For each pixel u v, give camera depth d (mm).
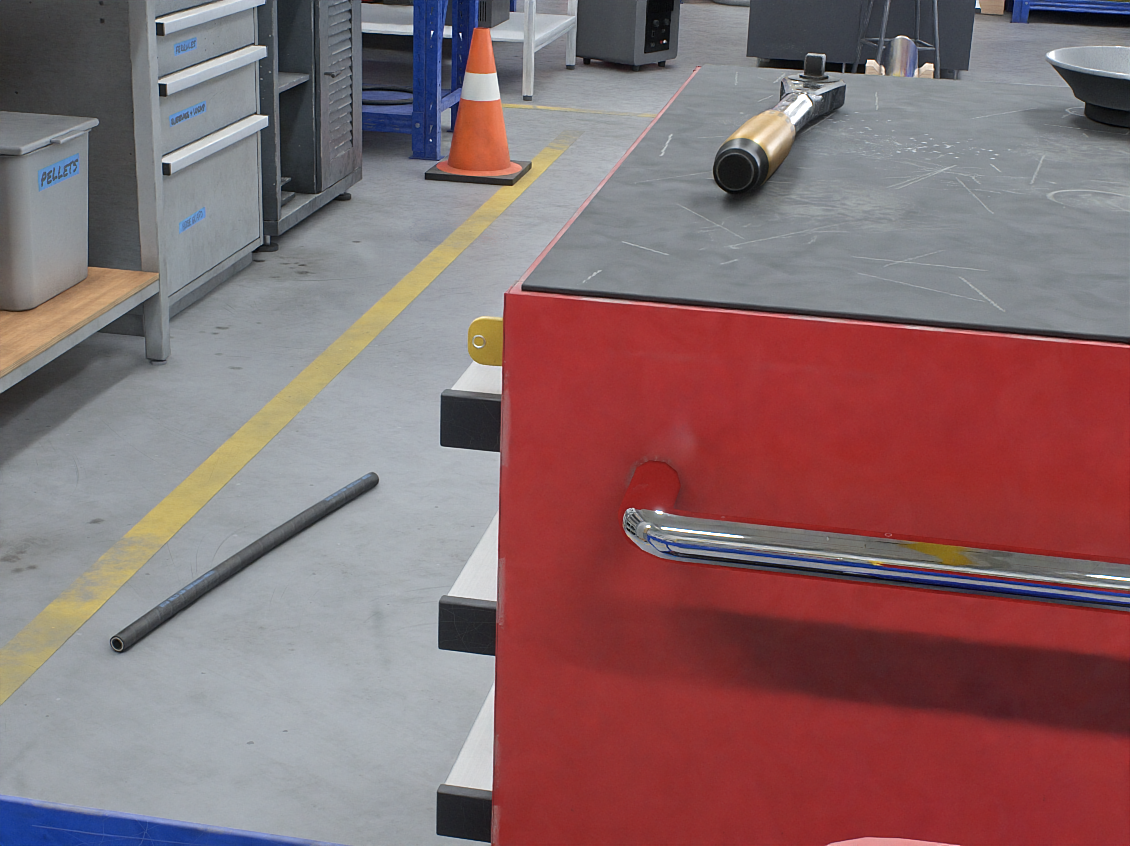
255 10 4126
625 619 779
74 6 3527
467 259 4453
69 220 3325
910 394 718
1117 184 979
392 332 3843
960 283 767
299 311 3969
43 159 3184
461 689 2341
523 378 749
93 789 2081
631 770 804
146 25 3333
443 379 3553
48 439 3159
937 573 672
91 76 3571
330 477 3034
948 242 837
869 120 1146
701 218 867
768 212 884
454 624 829
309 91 4597
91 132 3612
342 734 2220
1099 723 751
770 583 759
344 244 4554
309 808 2058
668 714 791
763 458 740
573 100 6764
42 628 2464
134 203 3647
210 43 3876
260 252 4448
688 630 775
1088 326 710
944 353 710
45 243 3240
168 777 2111
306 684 2339
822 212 888
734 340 725
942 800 778
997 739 763
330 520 2859
